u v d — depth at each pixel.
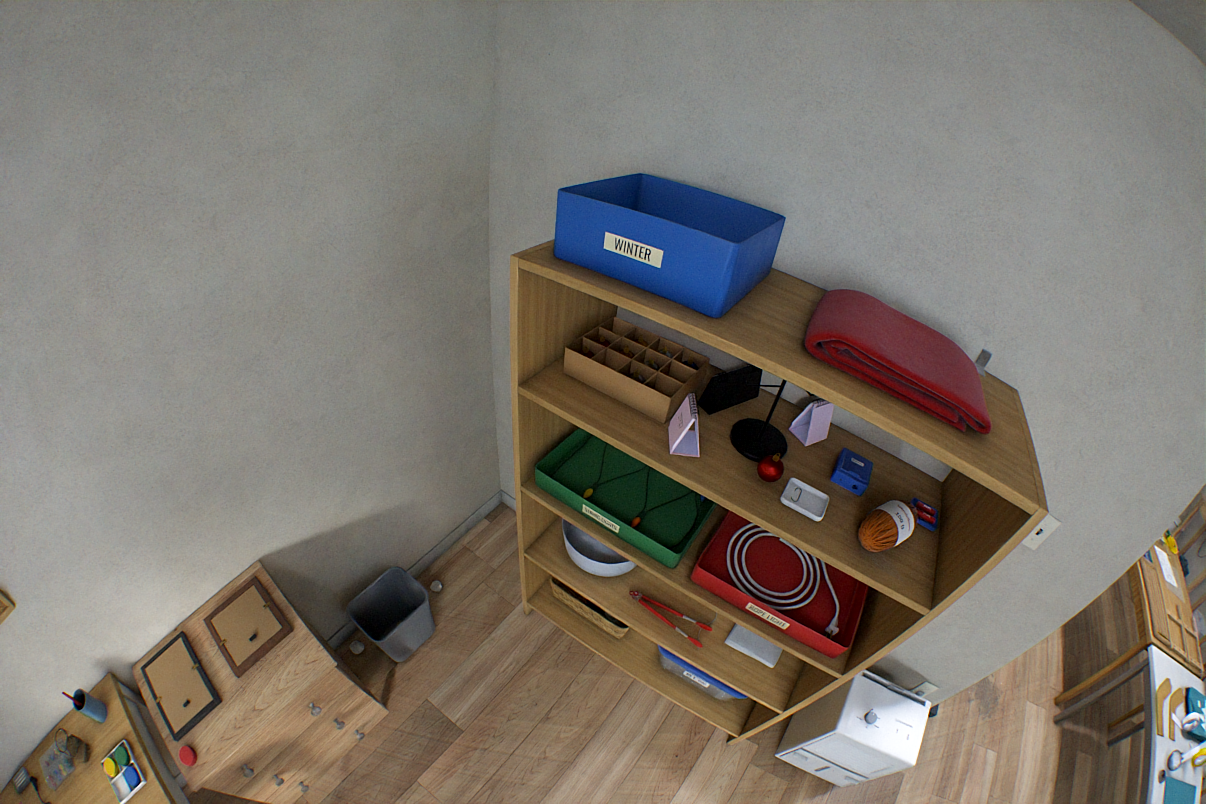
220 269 0.705
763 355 0.640
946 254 0.697
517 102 1.039
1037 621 0.879
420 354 1.358
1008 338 0.688
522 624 1.769
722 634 1.303
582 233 0.752
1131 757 0.942
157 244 0.553
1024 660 1.655
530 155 1.116
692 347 1.167
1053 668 1.583
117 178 0.412
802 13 0.590
